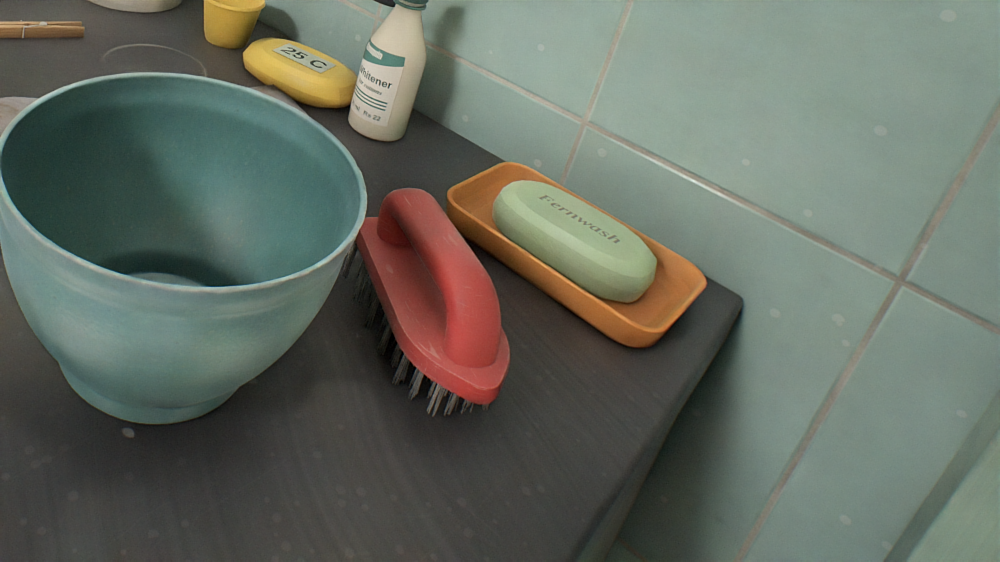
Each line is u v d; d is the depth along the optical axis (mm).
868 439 483
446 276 374
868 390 479
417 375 380
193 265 421
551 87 597
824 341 492
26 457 316
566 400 402
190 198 428
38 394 344
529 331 446
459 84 652
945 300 448
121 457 324
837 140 474
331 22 741
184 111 421
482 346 361
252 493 321
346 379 386
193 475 323
